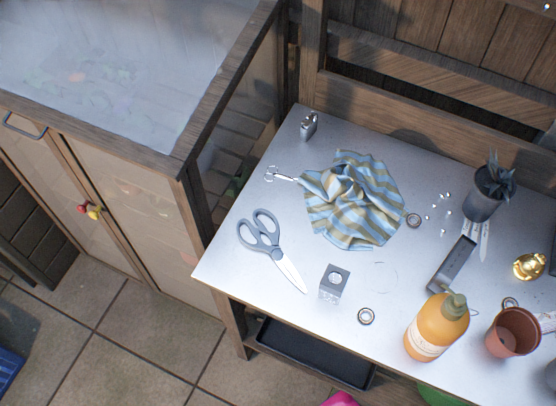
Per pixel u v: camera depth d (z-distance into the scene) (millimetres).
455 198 1048
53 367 1695
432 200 1046
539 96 949
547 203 1040
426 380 855
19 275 1736
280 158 1104
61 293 1841
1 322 1779
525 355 799
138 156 827
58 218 1567
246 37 893
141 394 1652
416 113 1036
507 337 887
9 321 1781
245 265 973
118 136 845
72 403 1632
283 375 1685
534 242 992
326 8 945
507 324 886
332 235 1002
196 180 911
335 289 865
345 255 982
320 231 1008
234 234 1008
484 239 995
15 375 1664
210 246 994
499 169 935
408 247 989
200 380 1678
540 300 927
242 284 952
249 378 1681
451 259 906
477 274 957
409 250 986
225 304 1157
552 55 888
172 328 1773
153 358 1716
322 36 997
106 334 1760
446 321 730
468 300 930
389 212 1011
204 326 1777
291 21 1064
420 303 929
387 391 1383
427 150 1114
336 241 995
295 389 1661
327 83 1085
